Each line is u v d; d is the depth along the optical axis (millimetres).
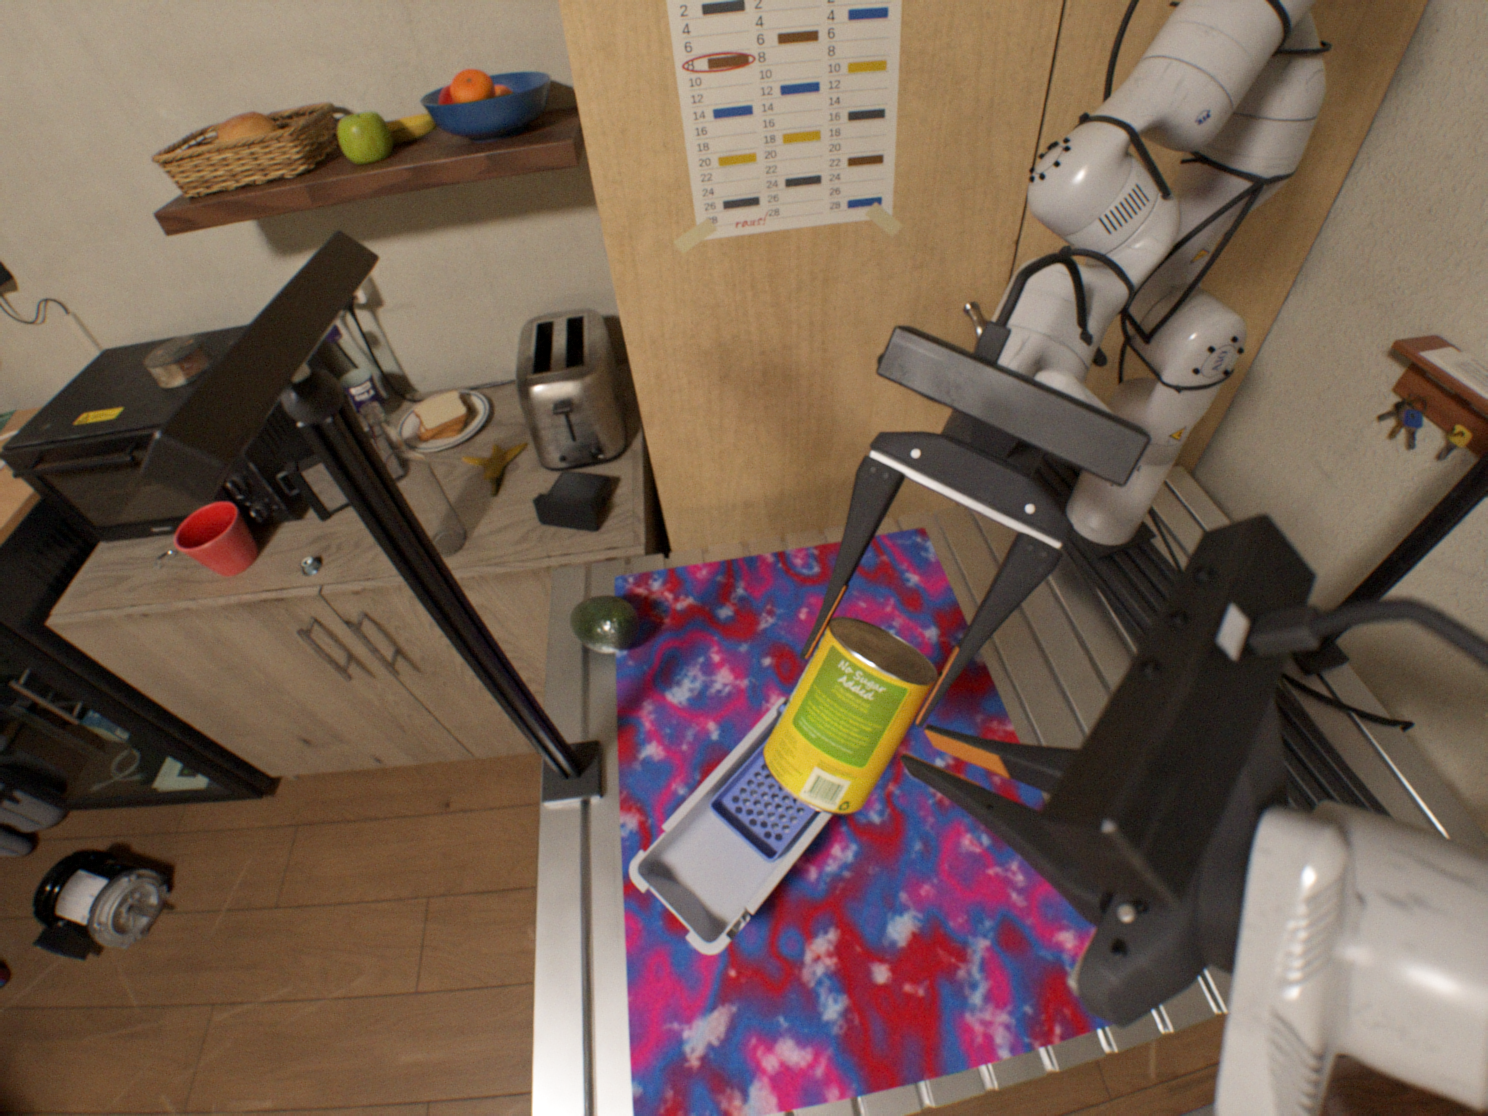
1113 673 681
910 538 840
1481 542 627
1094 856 141
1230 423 1009
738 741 648
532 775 1480
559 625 765
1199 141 372
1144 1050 1012
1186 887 130
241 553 965
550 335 1186
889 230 684
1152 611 692
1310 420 850
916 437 392
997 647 721
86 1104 940
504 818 1401
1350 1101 816
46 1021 1034
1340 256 763
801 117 590
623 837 578
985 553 819
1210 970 464
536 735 544
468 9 904
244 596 947
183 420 199
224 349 1039
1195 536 817
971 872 541
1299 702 634
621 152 587
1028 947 491
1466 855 148
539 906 534
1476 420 611
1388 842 160
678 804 601
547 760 573
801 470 918
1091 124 380
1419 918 140
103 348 1149
